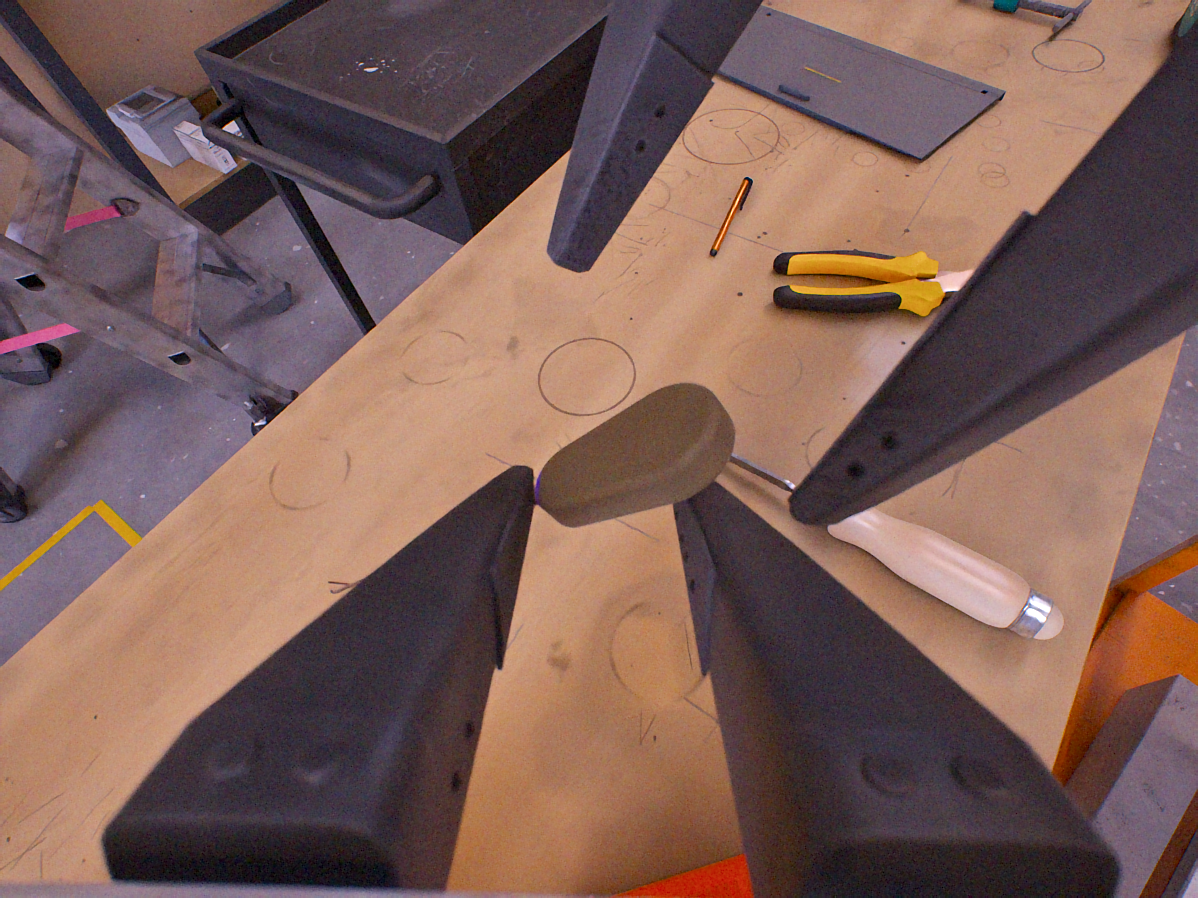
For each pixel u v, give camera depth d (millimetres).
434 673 73
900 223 551
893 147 598
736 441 447
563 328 524
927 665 74
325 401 507
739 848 317
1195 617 1042
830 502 96
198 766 59
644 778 338
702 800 330
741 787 79
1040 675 345
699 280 538
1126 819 651
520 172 742
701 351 495
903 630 365
